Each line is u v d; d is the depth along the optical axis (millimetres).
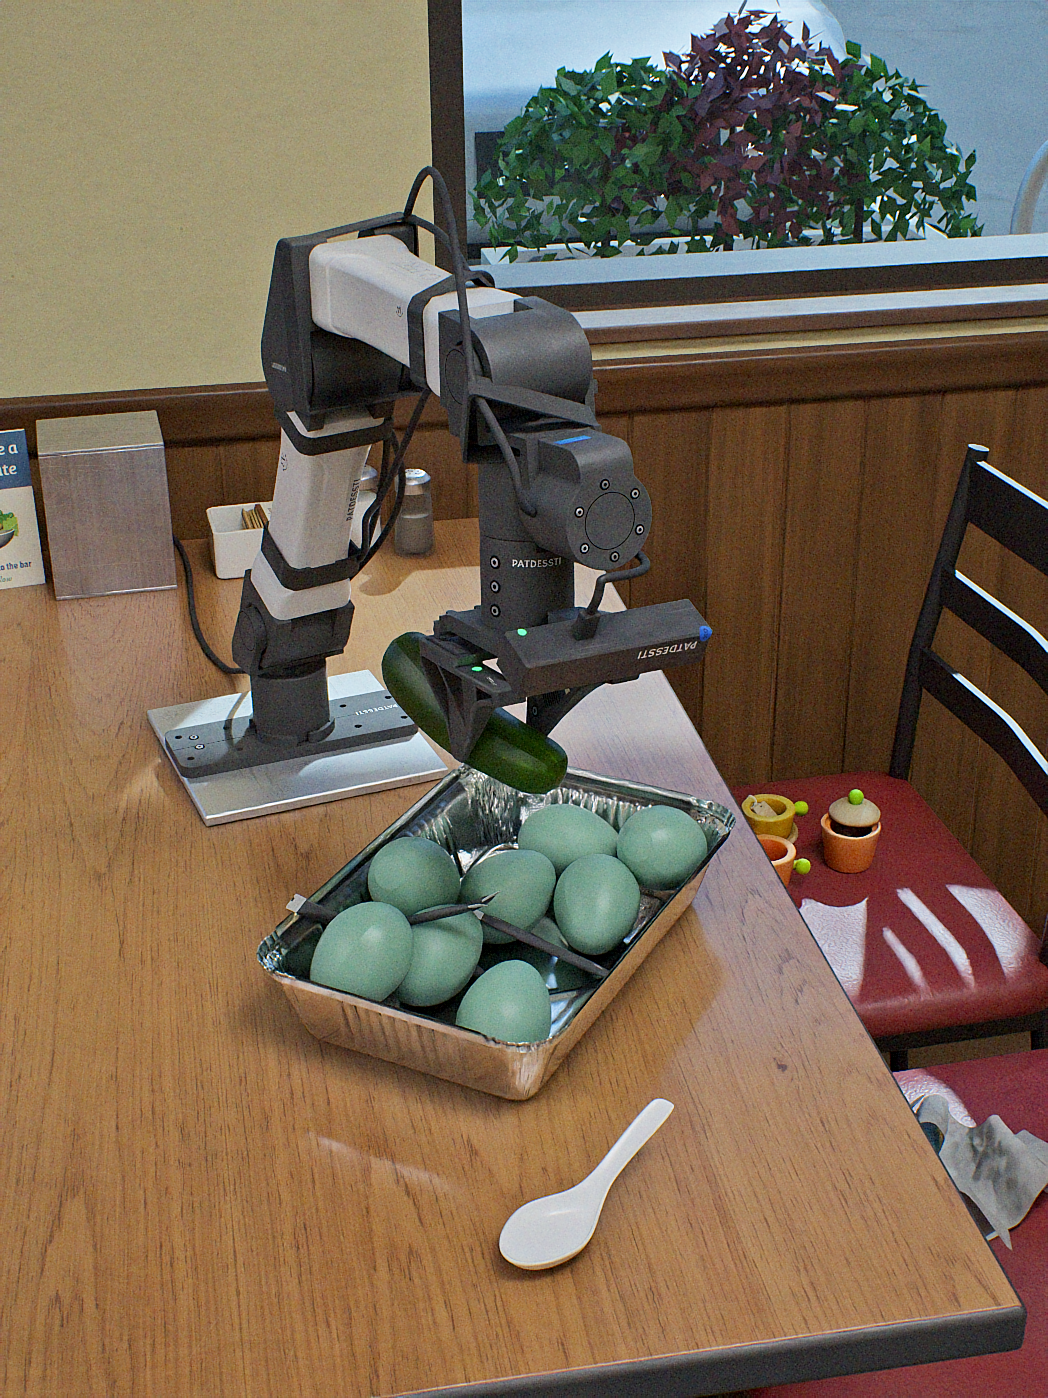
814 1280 1078
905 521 2266
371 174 1991
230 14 1901
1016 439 2246
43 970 1351
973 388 2201
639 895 1358
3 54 1881
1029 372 2202
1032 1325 1397
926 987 1776
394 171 1994
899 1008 1765
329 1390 1012
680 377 2125
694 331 2109
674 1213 1127
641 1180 1153
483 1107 1214
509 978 1231
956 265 2220
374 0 1919
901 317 2144
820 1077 1237
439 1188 1148
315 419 1363
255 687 1590
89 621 1867
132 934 1390
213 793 1549
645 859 1354
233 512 1997
